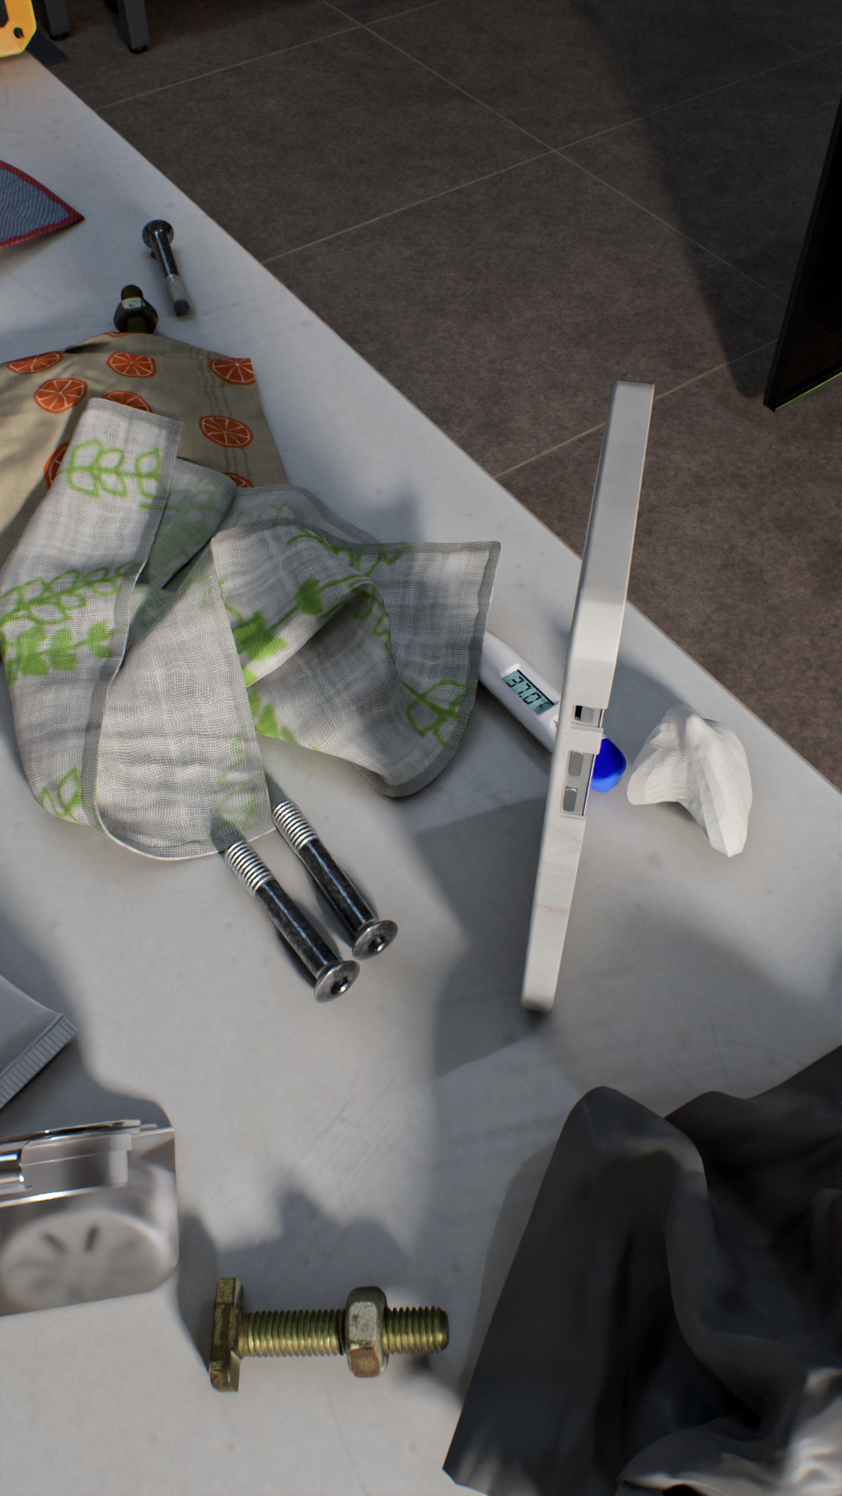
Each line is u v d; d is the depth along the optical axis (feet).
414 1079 1.100
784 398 5.155
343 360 1.765
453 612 1.399
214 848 1.246
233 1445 0.926
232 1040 1.126
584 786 0.841
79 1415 0.940
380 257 6.235
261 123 7.120
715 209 6.451
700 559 4.856
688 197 6.530
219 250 1.948
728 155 6.795
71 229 1.993
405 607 1.434
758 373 5.584
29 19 2.332
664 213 6.437
